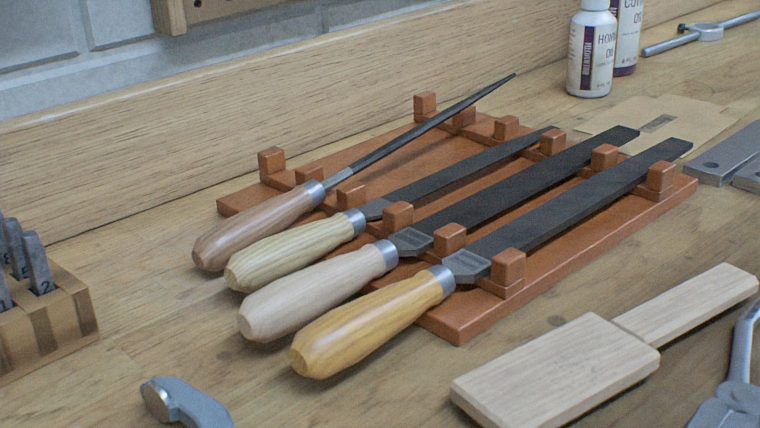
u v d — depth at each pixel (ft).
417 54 2.488
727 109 2.489
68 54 1.871
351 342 1.383
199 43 2.073
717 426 1.247
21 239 1.472
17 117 1.814
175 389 1.358
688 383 1.402
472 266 1.597
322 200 1.883
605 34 2.517
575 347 1.399
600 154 1.962
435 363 1.477
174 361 1.512
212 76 2.049
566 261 1.689
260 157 2.038
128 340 1.575
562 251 1.722
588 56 2.549
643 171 1.935
